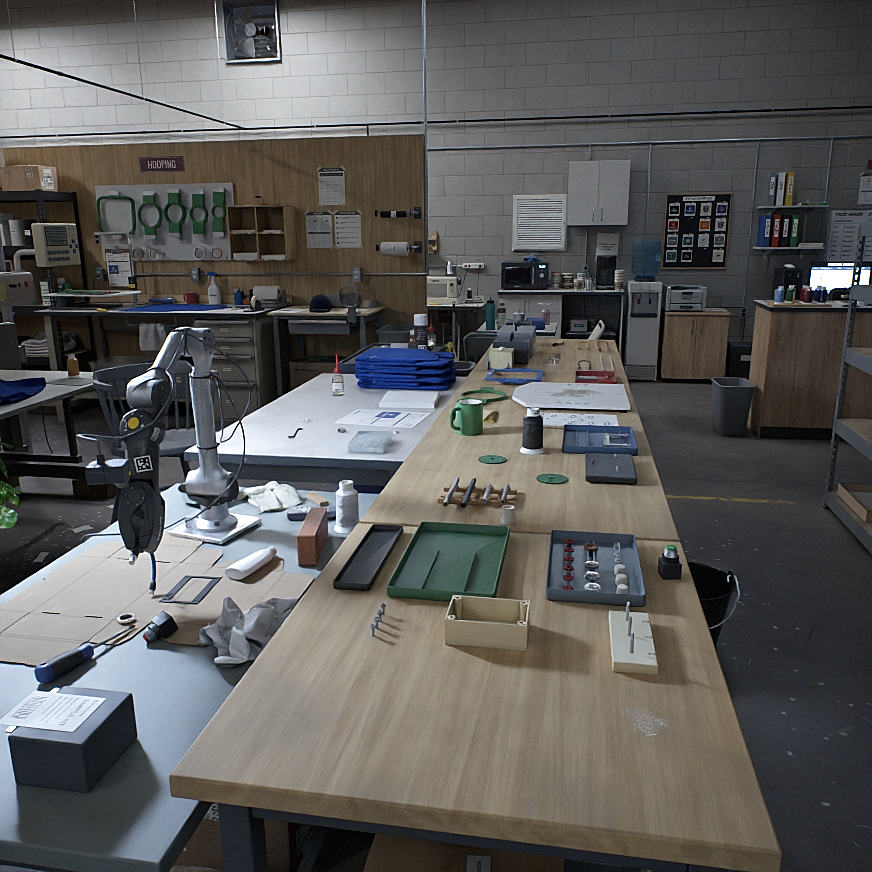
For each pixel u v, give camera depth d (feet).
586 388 9.204
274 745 2.985
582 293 24.316
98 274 21.539
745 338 25.735
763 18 23.298
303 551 5.482
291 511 6.400
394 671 3.478
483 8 24.612
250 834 2.955
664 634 3.771
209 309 19.401
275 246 20.568
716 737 3.006
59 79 27.681
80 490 14.687
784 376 17.889
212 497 6.068
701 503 14.053
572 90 24.752
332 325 18.897
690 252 25.293
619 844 2.552
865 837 6.341
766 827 2.553
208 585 5.195
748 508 13.780
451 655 3.604
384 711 3.189
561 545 4.819
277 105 26.541
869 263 23.455
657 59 24.097
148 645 4.476
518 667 3.500
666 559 4.344
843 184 24.048
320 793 2.730
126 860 2.950
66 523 13.394
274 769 2.852
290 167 19.980
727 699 3.247
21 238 20.466
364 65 25.698
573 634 3.780
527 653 3.615
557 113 25.009
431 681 3.398
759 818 2.592
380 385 10.365
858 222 24.205
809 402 17.936
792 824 6.487
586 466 6.232
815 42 23.218
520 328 12.314
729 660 8.951
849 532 12.655
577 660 3.552
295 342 21.176
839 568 11.328
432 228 26.660
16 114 28.308
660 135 24.627
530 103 25.075
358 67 25.748
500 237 26.328
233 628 4.229
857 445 12.304
